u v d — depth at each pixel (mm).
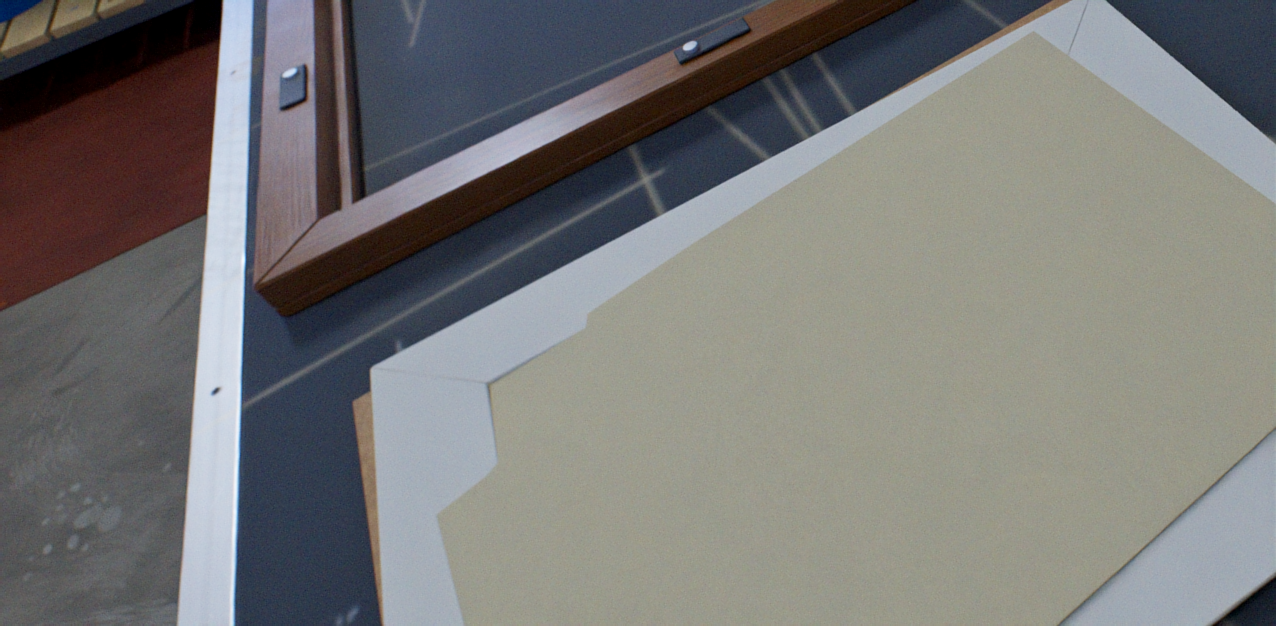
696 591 247
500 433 293
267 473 302
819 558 248
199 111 2167
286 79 426
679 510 264
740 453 273
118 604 1328
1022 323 288
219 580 278
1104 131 338
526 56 441
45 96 2326
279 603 270
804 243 325
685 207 348
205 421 321
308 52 443
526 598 253
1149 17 387
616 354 305
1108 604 229
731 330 304
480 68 441
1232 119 334
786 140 371
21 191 2062
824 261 318
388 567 267
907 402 276
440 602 258
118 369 1644
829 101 383
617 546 259
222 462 308
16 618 1339
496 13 472
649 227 344
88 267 1847
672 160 374
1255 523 237
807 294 309
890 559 244
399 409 305
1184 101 344
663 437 281
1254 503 240
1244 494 242
